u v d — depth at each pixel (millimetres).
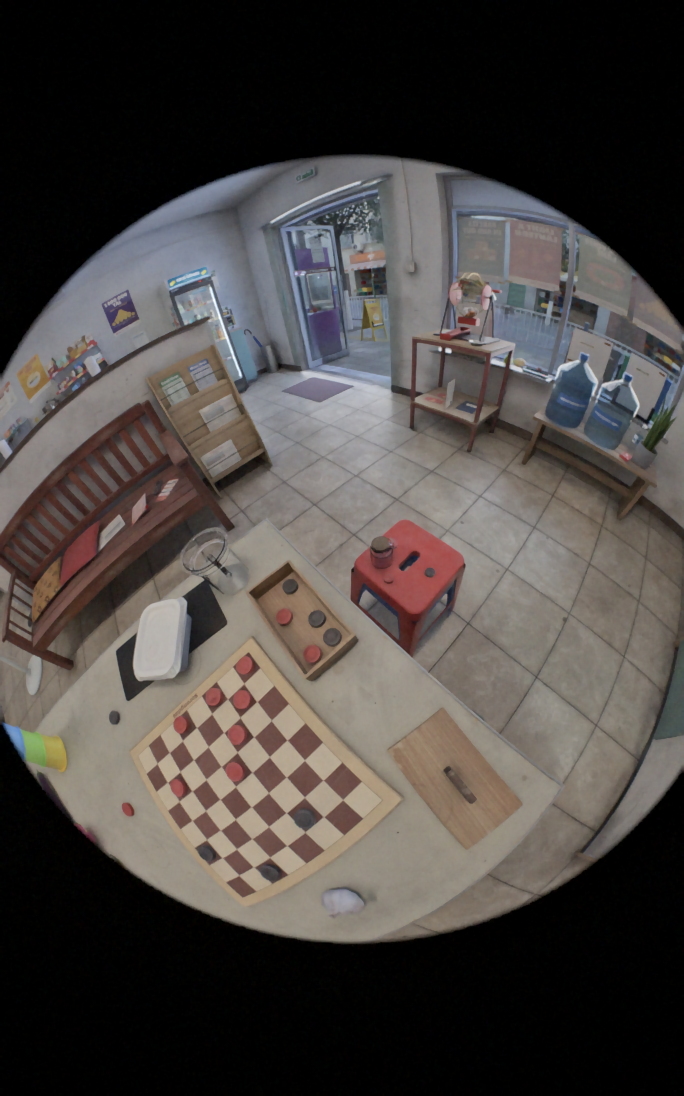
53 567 1103
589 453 1518
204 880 167
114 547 1179
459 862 192
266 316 3150
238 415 1675
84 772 256
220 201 1151
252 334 3301
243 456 1858
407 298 1723
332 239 2223
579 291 851
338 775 287
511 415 1857
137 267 1442
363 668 383
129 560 1203
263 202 1359
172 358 1237
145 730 335
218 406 1549
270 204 1373
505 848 189
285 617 434
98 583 1102
